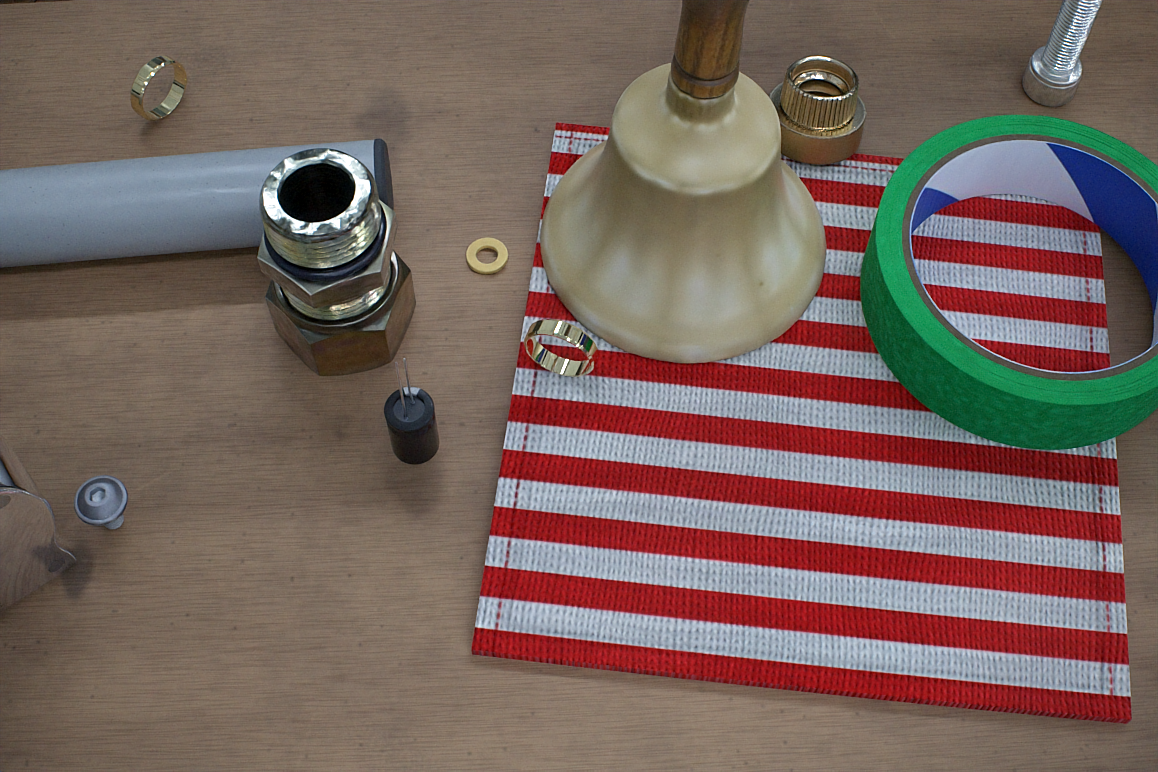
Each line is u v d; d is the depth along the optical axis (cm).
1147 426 40.0
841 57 46.5
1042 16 47.6
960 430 39.5
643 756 35.3
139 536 37.9
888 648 36.4
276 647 36.5
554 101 45.3
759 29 47.0
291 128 44.7
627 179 37.7
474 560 37.8
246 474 38.8
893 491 38.5
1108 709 35.6
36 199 39.8
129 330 41.0
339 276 36.7
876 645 36.4
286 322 39.2
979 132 41.3
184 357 40.6
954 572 37.4
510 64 46.1
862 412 39.7
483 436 39.5
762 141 37.2
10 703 35.6
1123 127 45.3
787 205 40.1
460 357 40.7
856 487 38.6
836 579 37.3
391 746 35.3
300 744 35.3
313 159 36.5
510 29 46.8
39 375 40.2
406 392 37.8
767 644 36.4
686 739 35.5
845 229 42.7
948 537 37.9
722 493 38.4
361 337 39.0
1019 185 43.0
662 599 36.9
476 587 37.4
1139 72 46.5
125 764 34.9
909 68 46.3
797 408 39.7
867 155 44.1
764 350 40.6
